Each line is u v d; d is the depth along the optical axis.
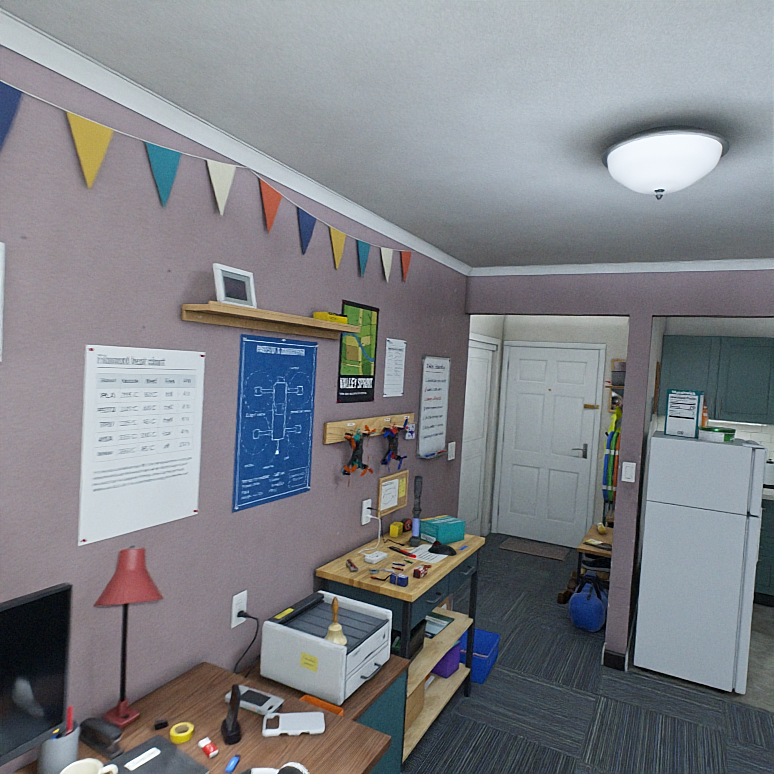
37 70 1.293
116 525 1.557
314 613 2.168
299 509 2.317
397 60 1.278
